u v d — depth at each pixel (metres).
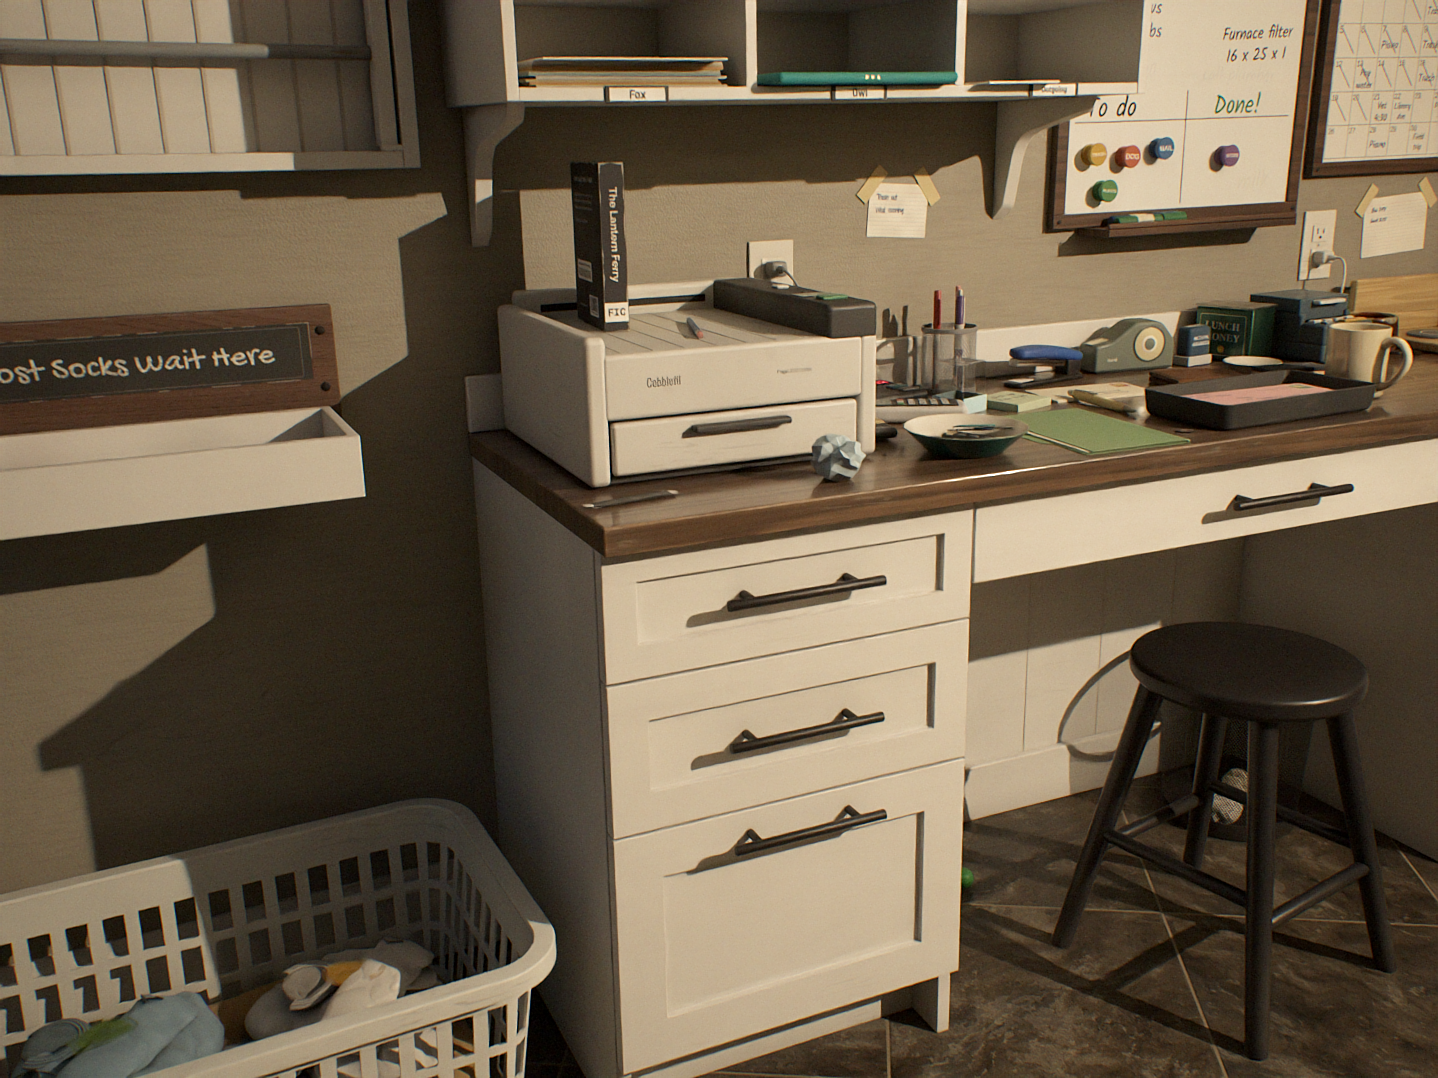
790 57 1.864
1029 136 1.990
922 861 1.673
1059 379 2.070
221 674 1.756
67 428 1.593
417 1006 1.402
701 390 1.508
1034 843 2.247
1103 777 2.428
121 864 1.763
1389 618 2.194
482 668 1.905
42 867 1.723
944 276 2.063
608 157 1.800
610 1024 1.577
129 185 1.574
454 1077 1.562
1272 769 1.706
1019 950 1.957
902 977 1.704
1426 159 2.394
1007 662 2.287
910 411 1.793
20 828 1.701
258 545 1.734
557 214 1.790
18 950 1.628
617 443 1.482
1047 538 1.628
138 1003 1.570
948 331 1.950
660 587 1.434
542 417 1.622
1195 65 2.147
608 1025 1.586
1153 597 2.390
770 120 1.883
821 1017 1.772
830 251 1.972
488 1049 1.492
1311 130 2.284
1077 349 2.183
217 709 1.765
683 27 1.705
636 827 1.486
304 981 1.641
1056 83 1.743
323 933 1.887
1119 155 2.120
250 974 1.752
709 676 1.477
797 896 1.613
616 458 1.486
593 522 1.377
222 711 1.768
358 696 1.840
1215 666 1.796
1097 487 1.640
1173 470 1.647
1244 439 1.683
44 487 1.411
